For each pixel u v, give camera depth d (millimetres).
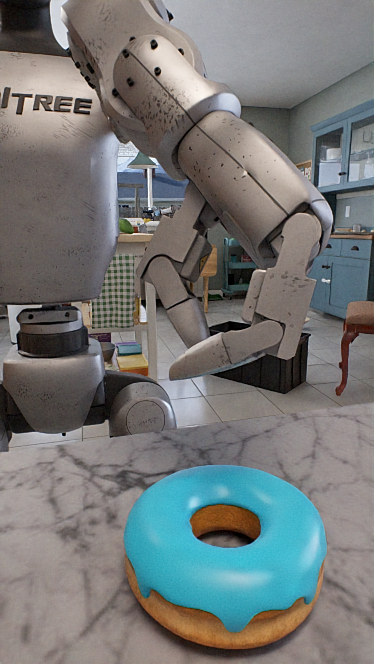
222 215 209
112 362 2499
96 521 242
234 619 154
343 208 4589
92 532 233
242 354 184
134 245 2044
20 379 543
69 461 304
